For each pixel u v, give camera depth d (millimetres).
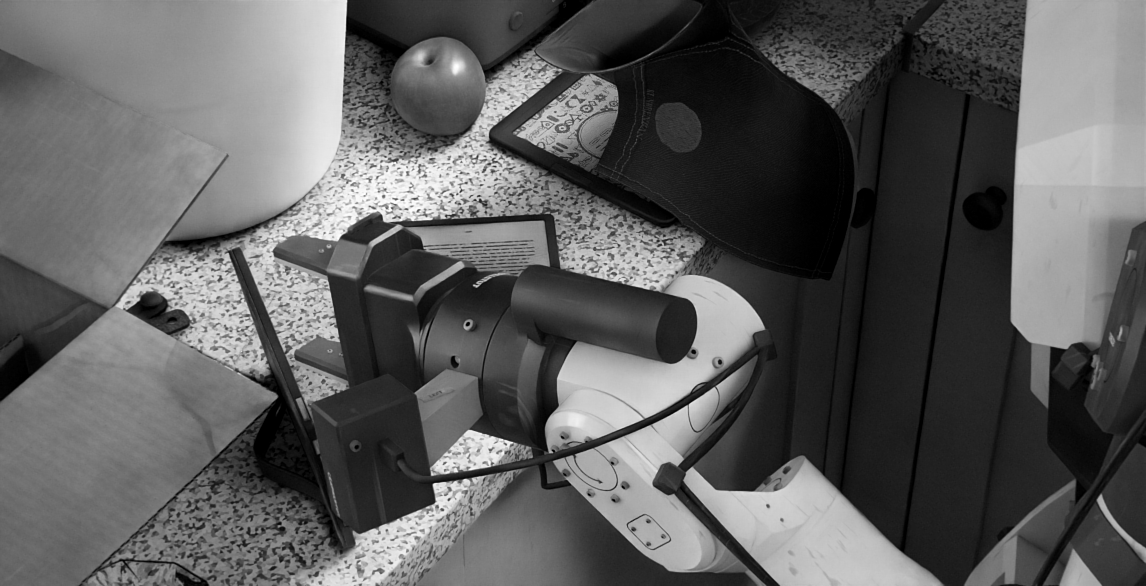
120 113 1623
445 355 1390
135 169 1599
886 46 2002
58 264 1573
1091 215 1240
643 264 1819
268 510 1649
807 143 1819
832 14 2031
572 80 1955
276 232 1840
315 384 1731
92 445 1469
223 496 1657
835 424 2326
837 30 2016
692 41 1804
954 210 2127
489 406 1378
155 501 1443
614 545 2003
